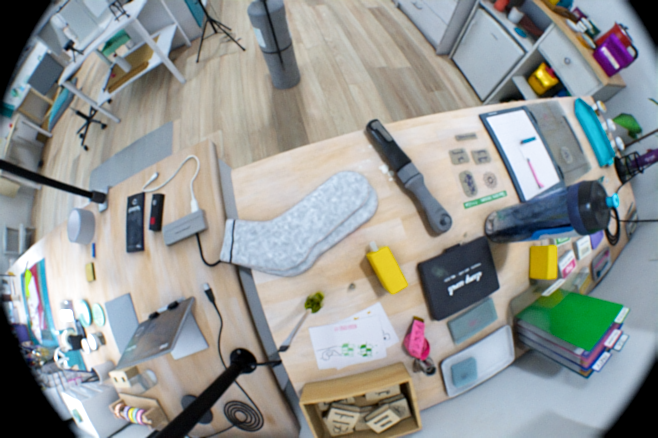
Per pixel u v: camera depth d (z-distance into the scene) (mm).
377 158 408
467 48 1174
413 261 367
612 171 412
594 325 174
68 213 1152
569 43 497
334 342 336
